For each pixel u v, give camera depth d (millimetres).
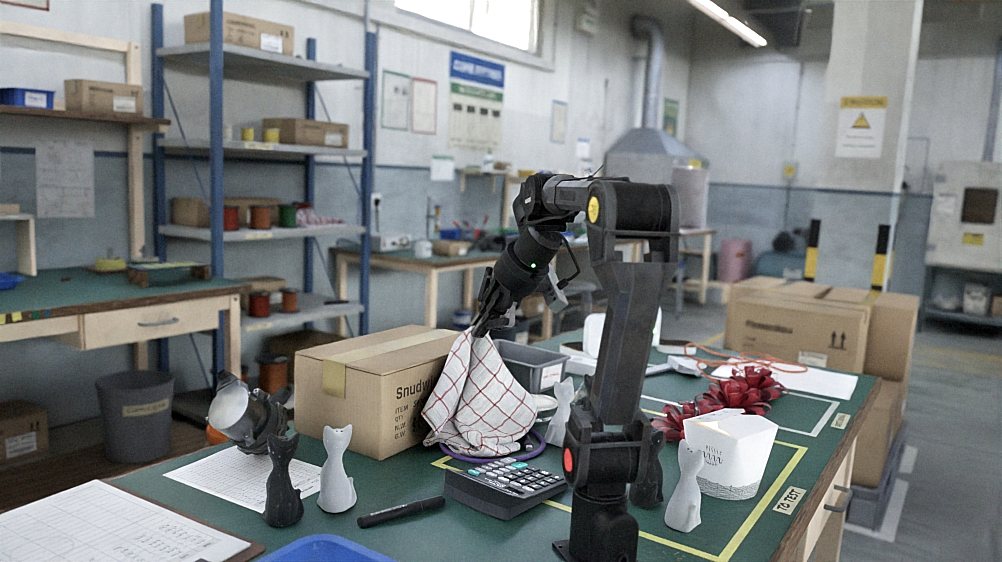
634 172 6176
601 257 718
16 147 2510
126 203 2874
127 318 2200
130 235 2881
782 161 7358
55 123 2609
